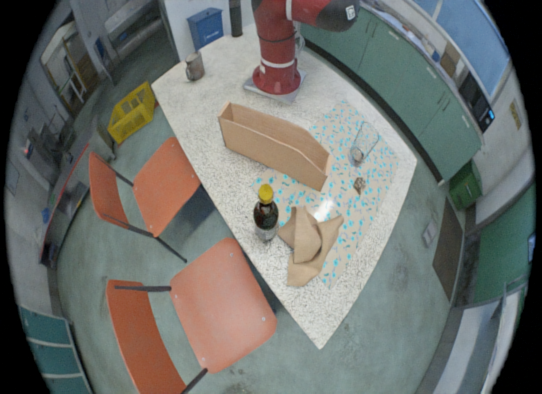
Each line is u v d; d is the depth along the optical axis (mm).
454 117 837
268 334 603
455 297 941
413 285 1052
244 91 619
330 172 504
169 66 1943
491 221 656
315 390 840
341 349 937
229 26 1853
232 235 1189
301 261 393
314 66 697
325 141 542
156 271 1075
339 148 536
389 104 1525
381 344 920
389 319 981
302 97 614
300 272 404
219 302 643
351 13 265
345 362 901
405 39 918
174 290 641
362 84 1750
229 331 605
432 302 976
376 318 994
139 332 349
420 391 629
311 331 367
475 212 1040
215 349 575
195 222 1210
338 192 484
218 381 852
